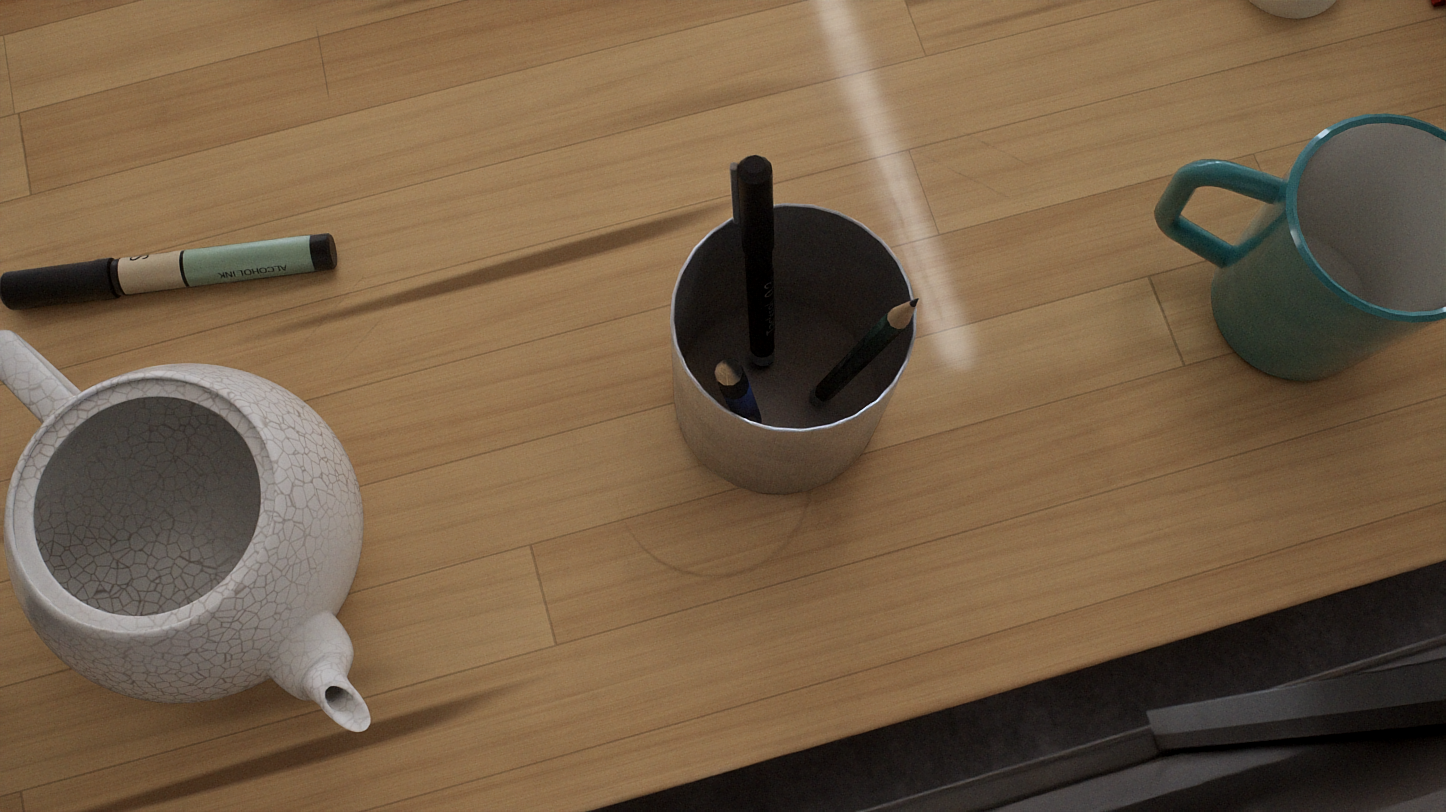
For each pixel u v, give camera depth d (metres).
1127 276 0.572
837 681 0.526
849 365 0.498
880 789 1.242
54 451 0.470
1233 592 0.535
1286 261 0.484
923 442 0.552
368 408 0.556
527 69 0.599
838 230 0.482
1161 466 0.549
